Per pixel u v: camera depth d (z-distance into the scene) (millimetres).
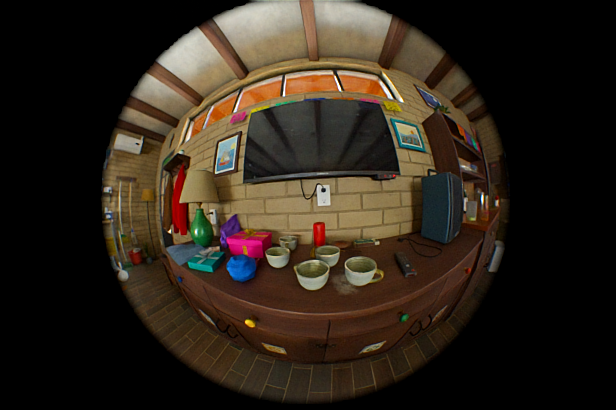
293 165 590
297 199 668
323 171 571
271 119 610
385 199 602
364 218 619
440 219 305
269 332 210
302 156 584
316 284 246
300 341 197
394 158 518
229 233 585
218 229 746
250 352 251
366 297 199
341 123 557
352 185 629
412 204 571
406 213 578
